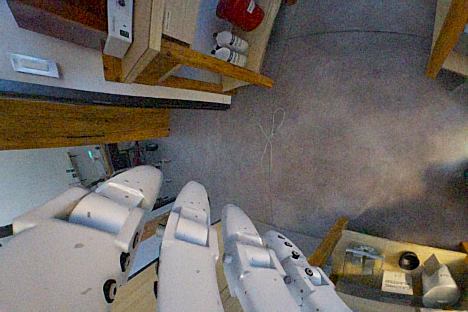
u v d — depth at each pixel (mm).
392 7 532
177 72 376
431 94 819
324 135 1032
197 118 1044
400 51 712
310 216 1320
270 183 1249
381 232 1281
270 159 1158
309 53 767
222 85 744
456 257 1084
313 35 691
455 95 790
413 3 491
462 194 1058
